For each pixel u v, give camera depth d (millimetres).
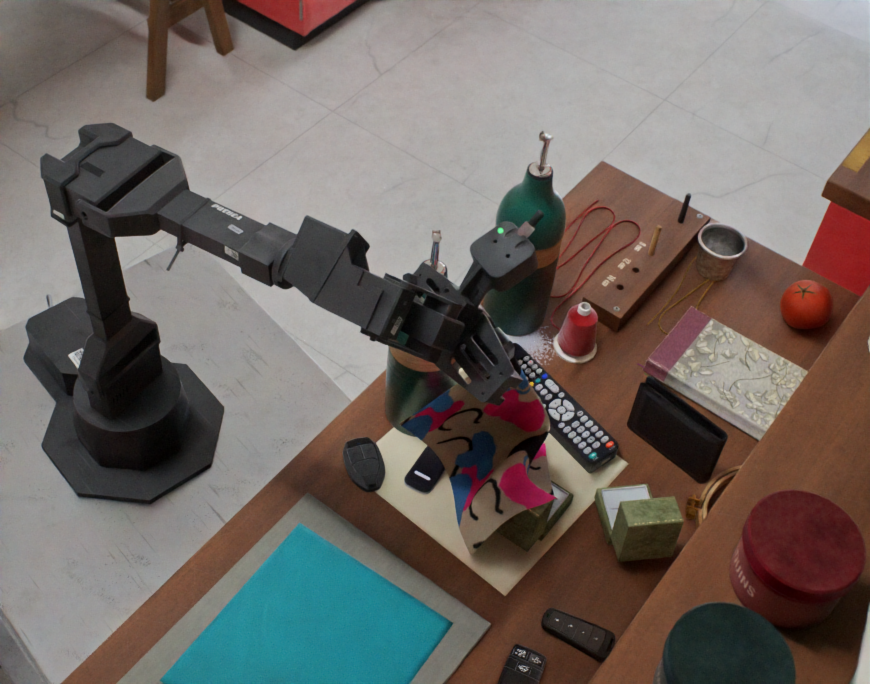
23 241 2590
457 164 2853
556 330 1491
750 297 1552
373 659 1182
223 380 1507
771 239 2761
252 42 3107
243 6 3118
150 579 1320
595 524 1310
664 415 1332
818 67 3211
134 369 1347
